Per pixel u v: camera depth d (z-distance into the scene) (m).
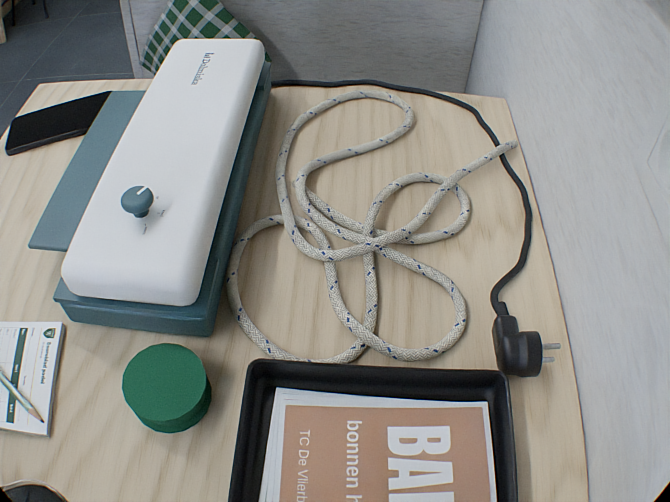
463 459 0.348
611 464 0.315
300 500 0.326
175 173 0.429
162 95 0.503
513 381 0.400
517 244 0.494
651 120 0.291
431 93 0.644
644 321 0.308
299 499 0.327
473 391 0.389
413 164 0.563
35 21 2.420
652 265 0.305
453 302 0.445
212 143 0.455
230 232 0.460
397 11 0.799
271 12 0.812
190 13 0.741
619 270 0.352
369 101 0.635
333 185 0.537
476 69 0.831
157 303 0.380
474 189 0.541
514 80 0.627
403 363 0.410
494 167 0.566
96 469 0.338
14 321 0.414
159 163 0.437
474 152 0.581
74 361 0.395
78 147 0.514
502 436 0.355
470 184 0.546
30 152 0.563
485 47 0.772
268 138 0.583
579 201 0.432
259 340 0.409
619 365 0.335
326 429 0.362
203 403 0.379
